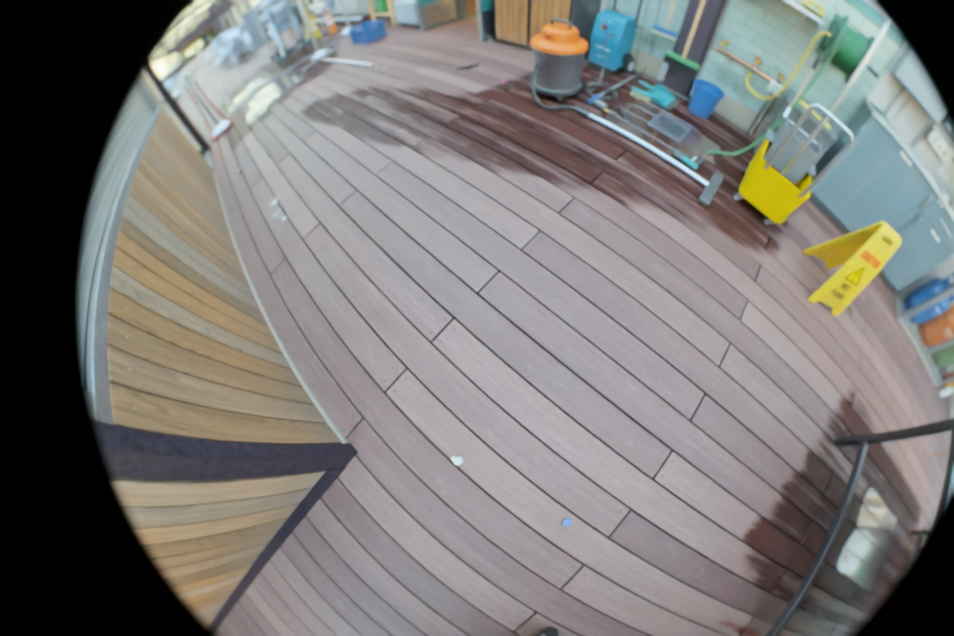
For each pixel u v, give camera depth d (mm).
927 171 653
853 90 906
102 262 203
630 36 1687
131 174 377
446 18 2476
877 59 600
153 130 601
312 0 4522
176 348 409
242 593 574
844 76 893
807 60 1031
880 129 790
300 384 979
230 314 794
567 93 1676
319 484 814
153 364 302
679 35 1506
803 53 1015
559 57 1432
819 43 870
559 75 1555
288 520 727
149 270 403
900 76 498
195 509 303
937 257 801
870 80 747
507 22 1944
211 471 341
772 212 1312
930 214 739
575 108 1690
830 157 1279
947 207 584
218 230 1111
